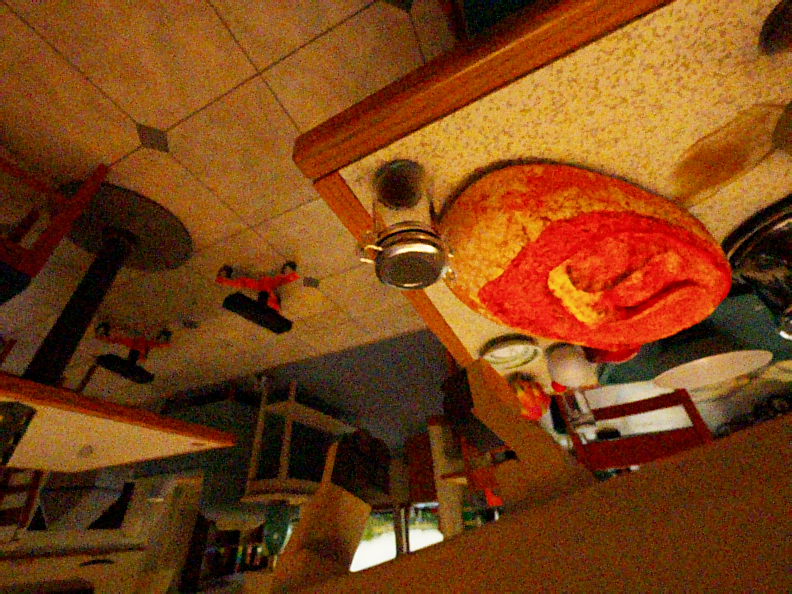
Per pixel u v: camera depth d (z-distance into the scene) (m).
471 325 0.476
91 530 3.566
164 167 1.058
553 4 0.190
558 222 0.229
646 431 4.883
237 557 5.079
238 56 0.826
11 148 0.982
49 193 0.886
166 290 1.569
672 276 0.255
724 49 0.207
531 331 0.294
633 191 0.261
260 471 2.395
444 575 0.053
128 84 0.863
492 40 0.201
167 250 1.319
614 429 4.670
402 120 0.231
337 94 0.910
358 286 1.626
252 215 1.234
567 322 0.269
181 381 2.455
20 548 3.077
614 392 3.261
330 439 3.365
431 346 2.210
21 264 0.780
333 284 1.602
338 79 0.881
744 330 0.531
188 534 4.787
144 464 2.378
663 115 0.239
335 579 0.069
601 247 0.234
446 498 3.140
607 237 0.231
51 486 2.409
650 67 0.213
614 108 0.233
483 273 0.256
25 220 1.128
